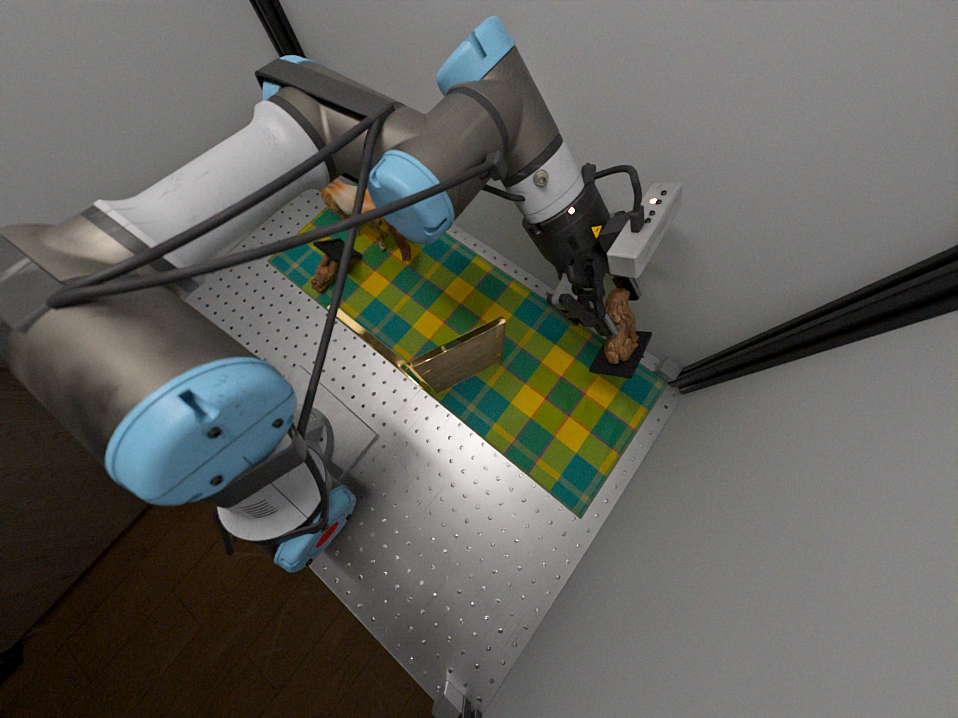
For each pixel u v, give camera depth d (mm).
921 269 227
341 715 1120
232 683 1155
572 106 310
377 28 388
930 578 146
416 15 341
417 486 508
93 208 176
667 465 429
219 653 1183
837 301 286
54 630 1219
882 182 214
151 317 153
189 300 619
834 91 197
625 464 508
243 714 1128
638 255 251
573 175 278
